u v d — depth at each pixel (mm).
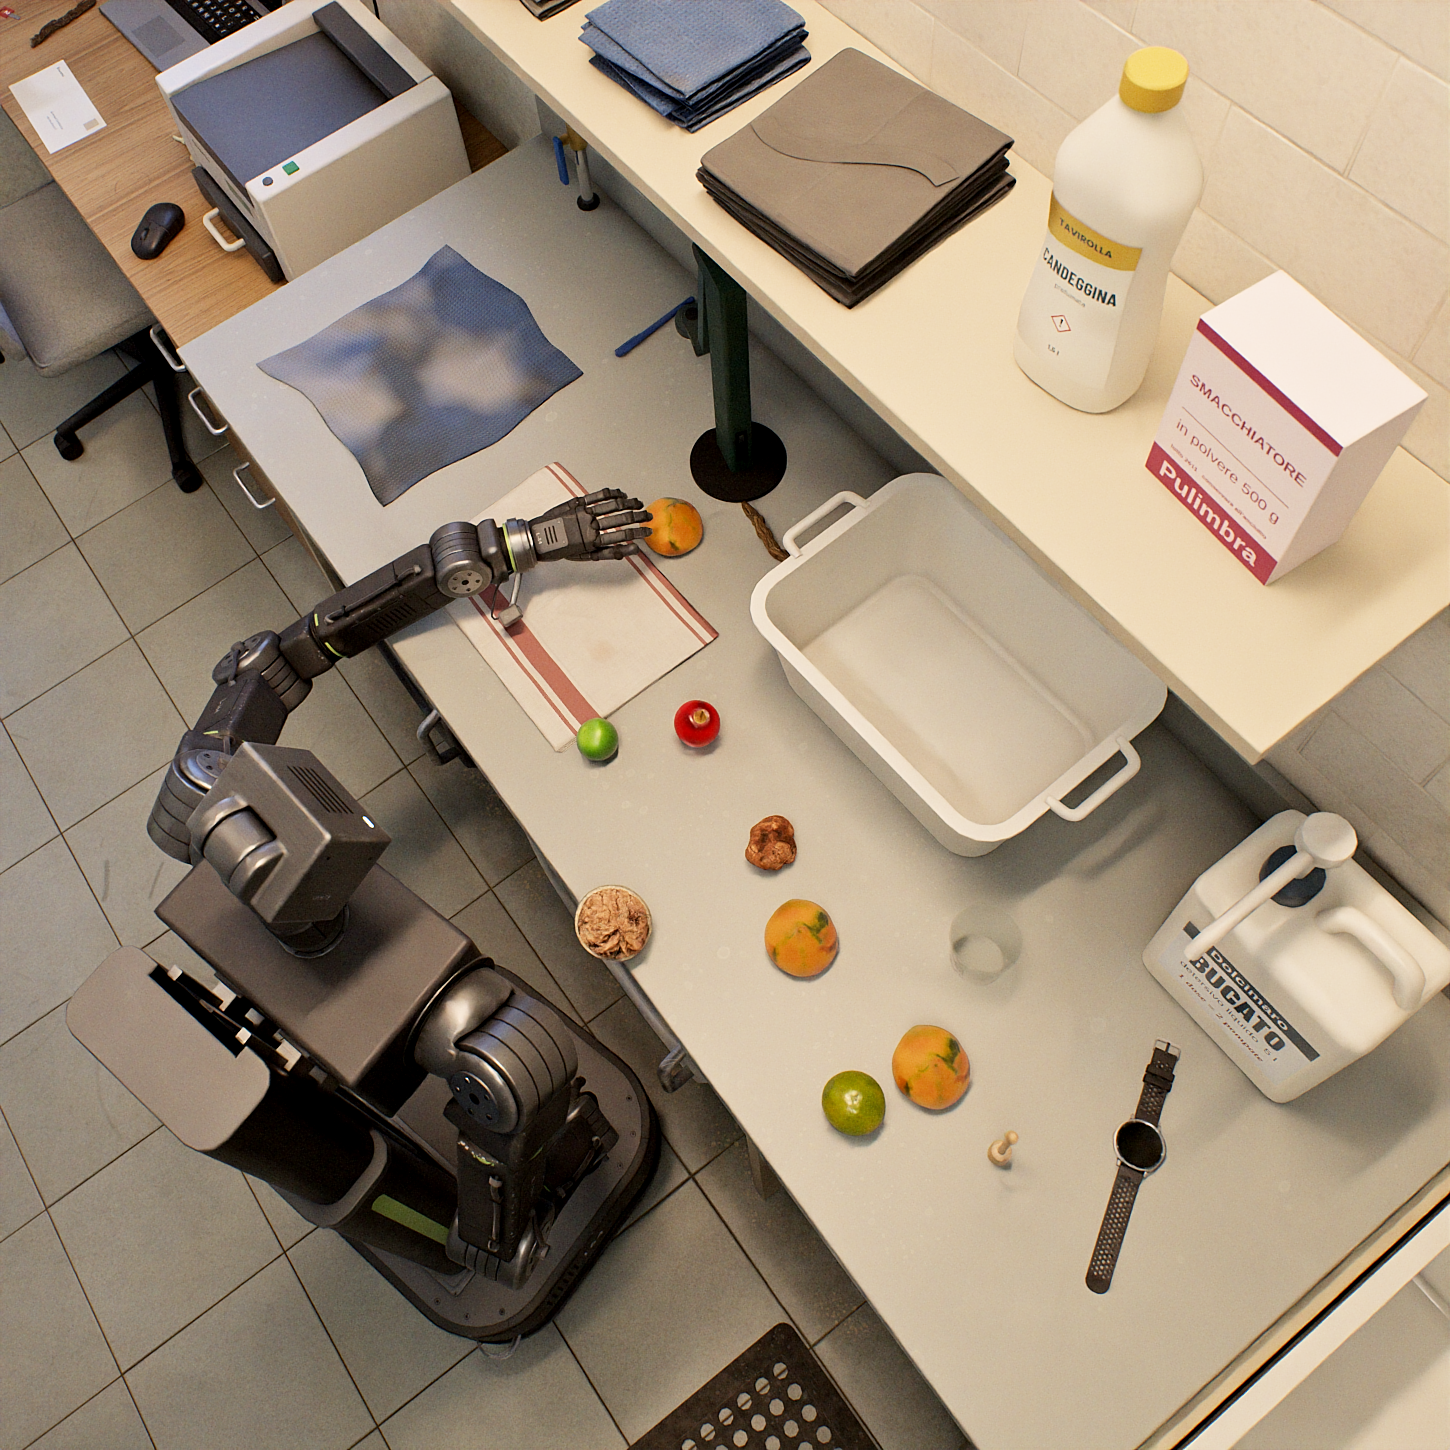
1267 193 1037
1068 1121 1391
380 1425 2141
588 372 1903
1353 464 910
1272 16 946
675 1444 2078
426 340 1959
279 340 1993
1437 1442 1467
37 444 3134
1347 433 879
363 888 1302
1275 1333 1314
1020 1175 1373
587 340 1930
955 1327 1318
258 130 2144
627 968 1514
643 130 1315
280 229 2110
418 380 1926
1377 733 1292
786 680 1653
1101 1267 1328
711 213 1256
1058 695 1589
